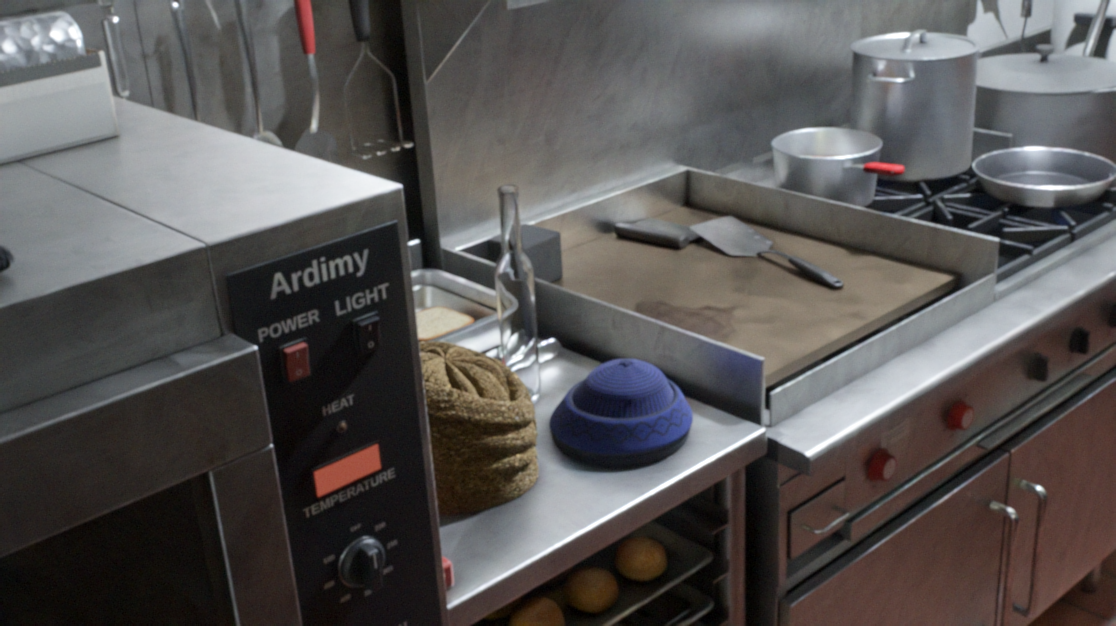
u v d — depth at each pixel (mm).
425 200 2229
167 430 1012
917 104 2560
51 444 950
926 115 2566
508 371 1682
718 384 1826
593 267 2313
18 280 990
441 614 1337
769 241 2366
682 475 1647
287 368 1119
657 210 2551
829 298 2122
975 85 2615
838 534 1982
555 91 2327
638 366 1706
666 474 1650
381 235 1158
